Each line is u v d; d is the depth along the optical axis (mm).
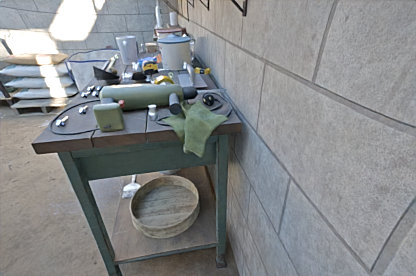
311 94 407
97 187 1731
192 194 1344
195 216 1181
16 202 1649
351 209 348
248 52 685
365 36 298
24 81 2880
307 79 414
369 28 294
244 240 973
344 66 330
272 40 530
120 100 767
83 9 3122
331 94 359
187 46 1263
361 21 304
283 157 533
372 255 330
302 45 420
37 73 2839
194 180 1455
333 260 407
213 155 854
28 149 2237
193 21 1778
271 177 614
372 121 296
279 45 501
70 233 1398
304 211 474
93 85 1091
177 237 1110
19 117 2877
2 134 2510
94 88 1051
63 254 1290
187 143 682
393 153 278
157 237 1107
